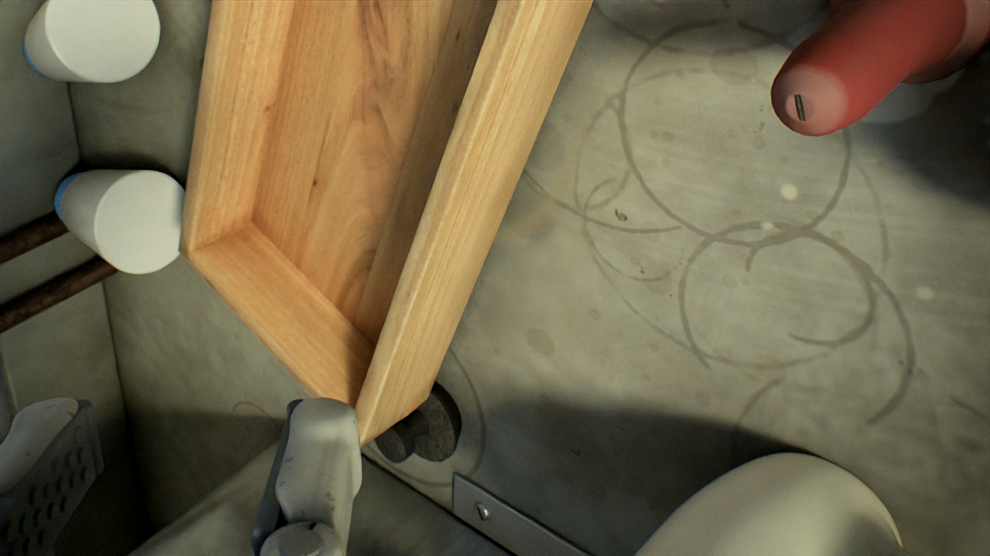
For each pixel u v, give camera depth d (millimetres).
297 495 151
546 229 420
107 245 565
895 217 318
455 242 394
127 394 774
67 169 674
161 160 612
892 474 352
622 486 445
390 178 451
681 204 371
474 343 478
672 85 355
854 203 326
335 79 456
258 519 147
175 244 591
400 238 460
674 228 377
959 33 275
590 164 392
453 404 500
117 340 750
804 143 330
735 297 369
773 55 326
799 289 351
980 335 314
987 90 287
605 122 380
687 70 349
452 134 352
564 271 422
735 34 332
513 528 504
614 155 383
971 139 295
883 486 356
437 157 424
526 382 463
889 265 325
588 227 405
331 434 167
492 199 395
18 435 172
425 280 395
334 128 469
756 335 369
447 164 359
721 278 371
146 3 537
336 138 470
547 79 362
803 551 314
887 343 336
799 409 368
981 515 335
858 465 360
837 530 326
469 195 375
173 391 717
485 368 479
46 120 650
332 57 453
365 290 494
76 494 175
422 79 415
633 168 379
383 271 478
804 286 349
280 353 490
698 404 399
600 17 365
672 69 353
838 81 227
